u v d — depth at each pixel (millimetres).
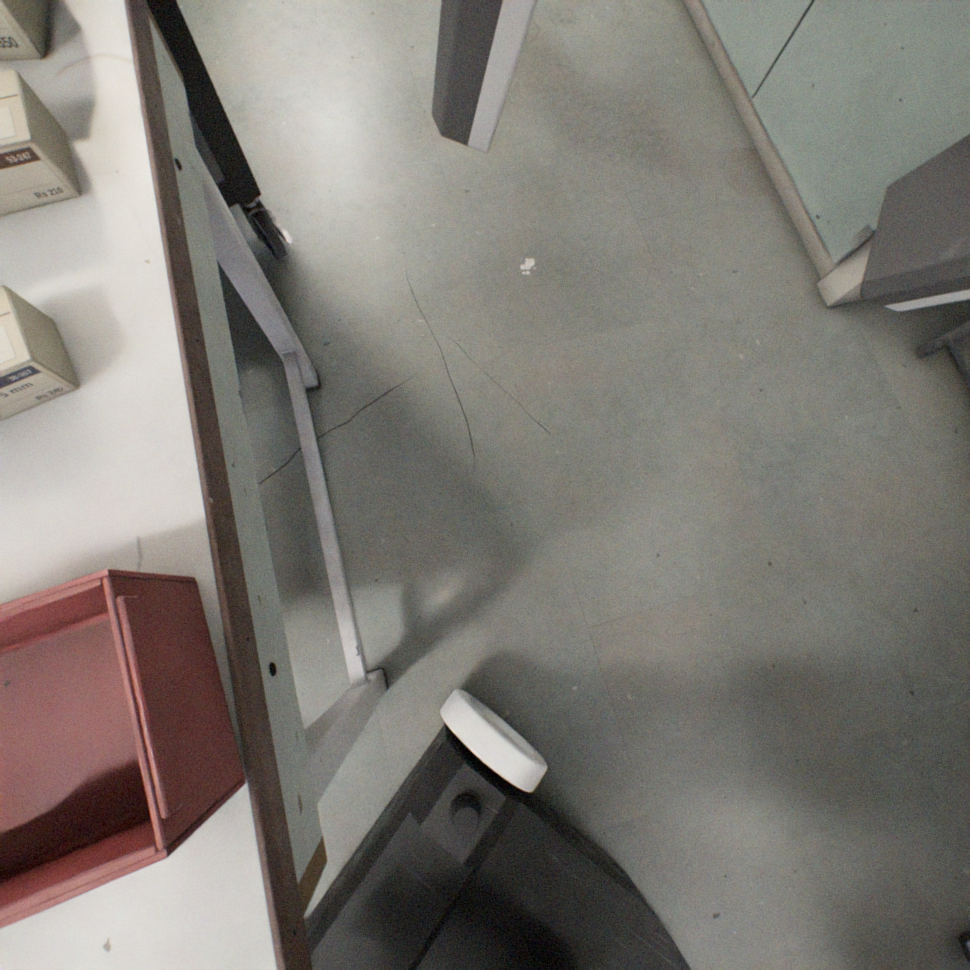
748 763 966
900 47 931
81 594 191
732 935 894
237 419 397
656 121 1348
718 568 1057
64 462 274
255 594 339
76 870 187
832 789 964
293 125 1269
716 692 995
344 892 720
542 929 735
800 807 953
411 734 942
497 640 993
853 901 919
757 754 971
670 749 964
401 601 1000
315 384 1080
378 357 1127
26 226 308
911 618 1056
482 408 1112
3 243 305
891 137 983
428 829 720
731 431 1137
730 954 887
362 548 1021
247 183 1000
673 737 969
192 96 814
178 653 220
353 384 1107
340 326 1140
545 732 957
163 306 301
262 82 1297
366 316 1150
